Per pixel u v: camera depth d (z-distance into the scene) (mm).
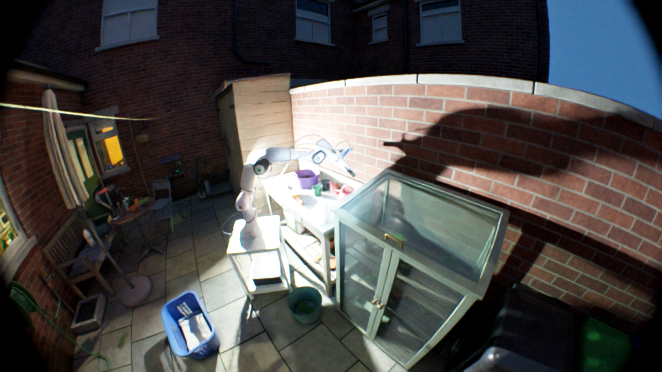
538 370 258
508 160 686
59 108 909
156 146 2758
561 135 461
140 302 1167
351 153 1537
